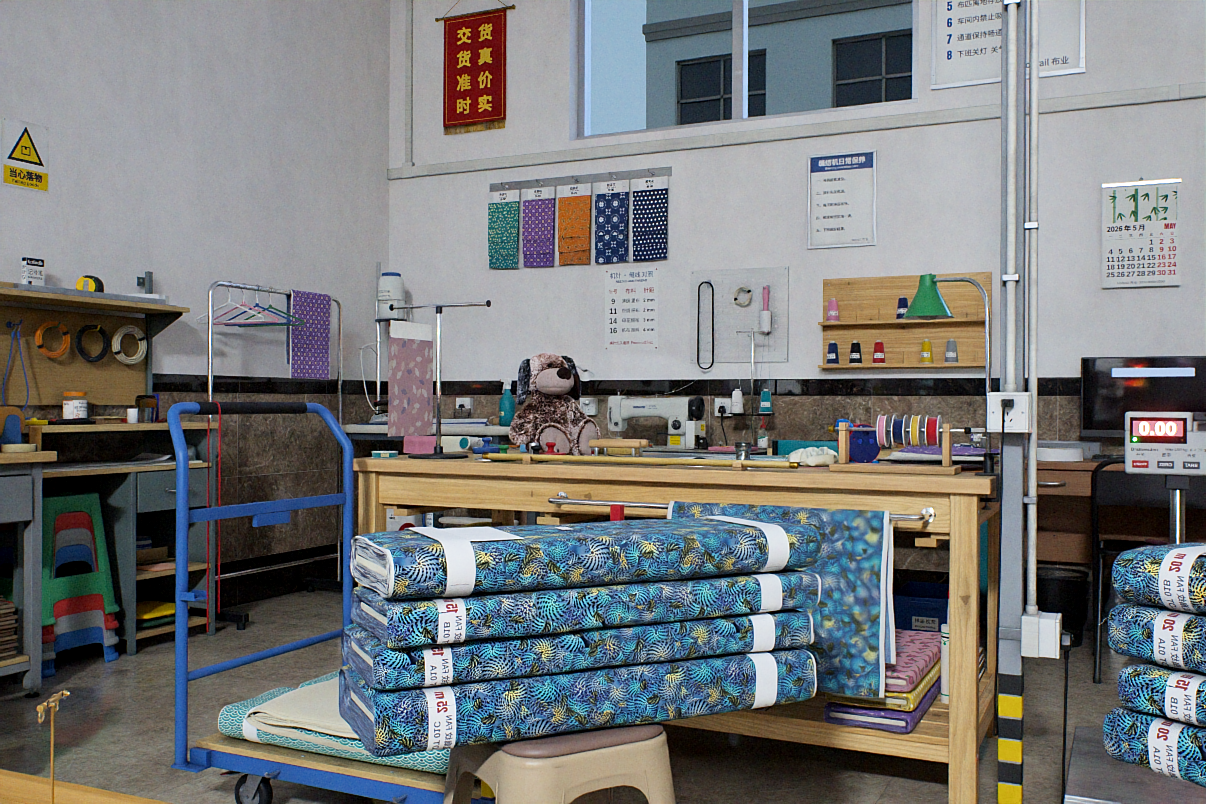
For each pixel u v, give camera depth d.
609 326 5.714
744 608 1.796
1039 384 4.793
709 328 5.479
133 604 4.187
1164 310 4.612
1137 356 4.655
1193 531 4.486
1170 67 4.604
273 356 5.470
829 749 3.085
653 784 1.703
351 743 2.380
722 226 5.451
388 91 6.307
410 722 1.556
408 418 3.351
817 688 2.573
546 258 5.844
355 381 6.003
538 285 5.896
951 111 4.956
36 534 3.589
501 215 5.953
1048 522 4.722
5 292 3.868
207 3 5.070
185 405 2.609
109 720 3.333
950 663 2.522
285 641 4.443
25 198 4.240
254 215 5.348
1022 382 2.481
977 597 2.514
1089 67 4.737
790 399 5.280
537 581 1.635
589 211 5.724
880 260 5.118
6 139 4.165
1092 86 4.732
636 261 5.650
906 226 5.067
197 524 4.585
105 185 4.570
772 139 5.316
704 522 1.924
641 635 1.722
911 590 4.772
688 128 5.529
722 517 1.984
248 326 5.132
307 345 5.282
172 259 4.891
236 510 2.677
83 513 4.037
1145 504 3.769
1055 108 4.770
